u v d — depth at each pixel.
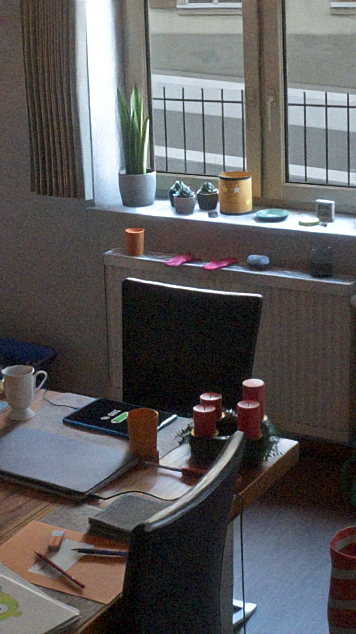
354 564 2.830
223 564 2.512
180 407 3.255
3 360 5.122
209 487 2.069
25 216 4.913
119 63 4.784
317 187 4.374
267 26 4.382
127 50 4.787
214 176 4.664
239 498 2.446
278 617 3.219
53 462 2.615
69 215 4.779
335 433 4.067
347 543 3.025
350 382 4.015
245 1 4.418
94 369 4.836
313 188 4.381
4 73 4.852
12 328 5.060
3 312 5.074
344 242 4.092
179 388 3.254
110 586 2.103
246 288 4.193
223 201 4.434
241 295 3.164
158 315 3.300
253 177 4.522
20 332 5.037
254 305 3.120
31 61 4.634
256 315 3.117
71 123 4.593
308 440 4.289
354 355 4.027
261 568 3.499
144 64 4.750
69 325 4.874
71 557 2.218
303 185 4.419
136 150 4.631
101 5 4.654
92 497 2.463
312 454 4.282
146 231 4.573
